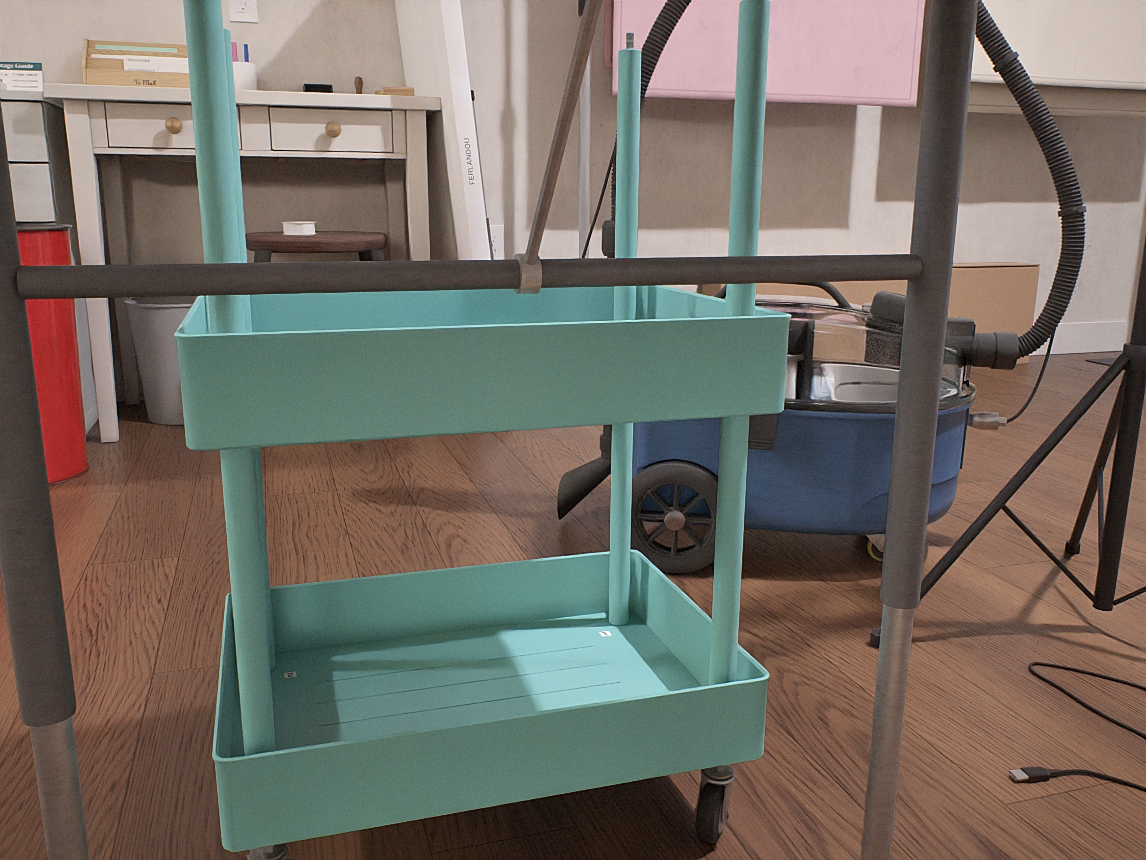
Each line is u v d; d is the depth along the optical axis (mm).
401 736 702
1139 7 2847
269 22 2489
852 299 3002
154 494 1777
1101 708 1044
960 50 552
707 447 1371
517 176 2764
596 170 2827
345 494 1783
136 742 970
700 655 918
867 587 1367
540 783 747
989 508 1168
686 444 1377
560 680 927
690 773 923
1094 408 2555
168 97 2001
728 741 790
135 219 2502
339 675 935
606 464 1581
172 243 2540
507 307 969
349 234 2186
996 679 1107
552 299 980
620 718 755
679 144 2882
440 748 715
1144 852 814
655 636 1021
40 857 801
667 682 924
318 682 920
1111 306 3492
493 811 864
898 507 620
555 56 2718
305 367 624
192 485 1834
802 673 1118
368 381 638
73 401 1862
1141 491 1826
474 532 1584
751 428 1329
